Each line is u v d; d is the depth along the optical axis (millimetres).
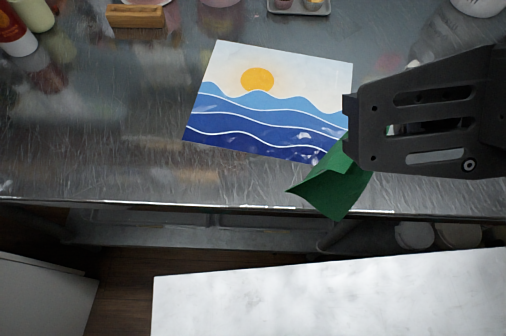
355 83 782
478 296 595
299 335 552
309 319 564
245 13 877
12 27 709
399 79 141
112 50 794
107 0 873
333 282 594
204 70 778
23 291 942
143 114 713
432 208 644
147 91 742
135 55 790
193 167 660
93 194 624
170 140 686
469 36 875
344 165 259
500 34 883
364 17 892
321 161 365
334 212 391
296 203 636
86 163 653
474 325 573
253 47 819
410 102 160
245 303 570
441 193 660
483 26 895
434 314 577
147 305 1370
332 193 347
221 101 738
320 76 786
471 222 660
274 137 701
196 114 718
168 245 1196
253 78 773
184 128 702
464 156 157
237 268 1457
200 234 1220
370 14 899
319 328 558
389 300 584
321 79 782
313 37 847
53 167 645
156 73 767
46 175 637
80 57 778
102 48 795
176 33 830
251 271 596
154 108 722
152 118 709
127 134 688
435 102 161
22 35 735
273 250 1206
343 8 905
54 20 812
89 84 743
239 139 694
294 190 313
